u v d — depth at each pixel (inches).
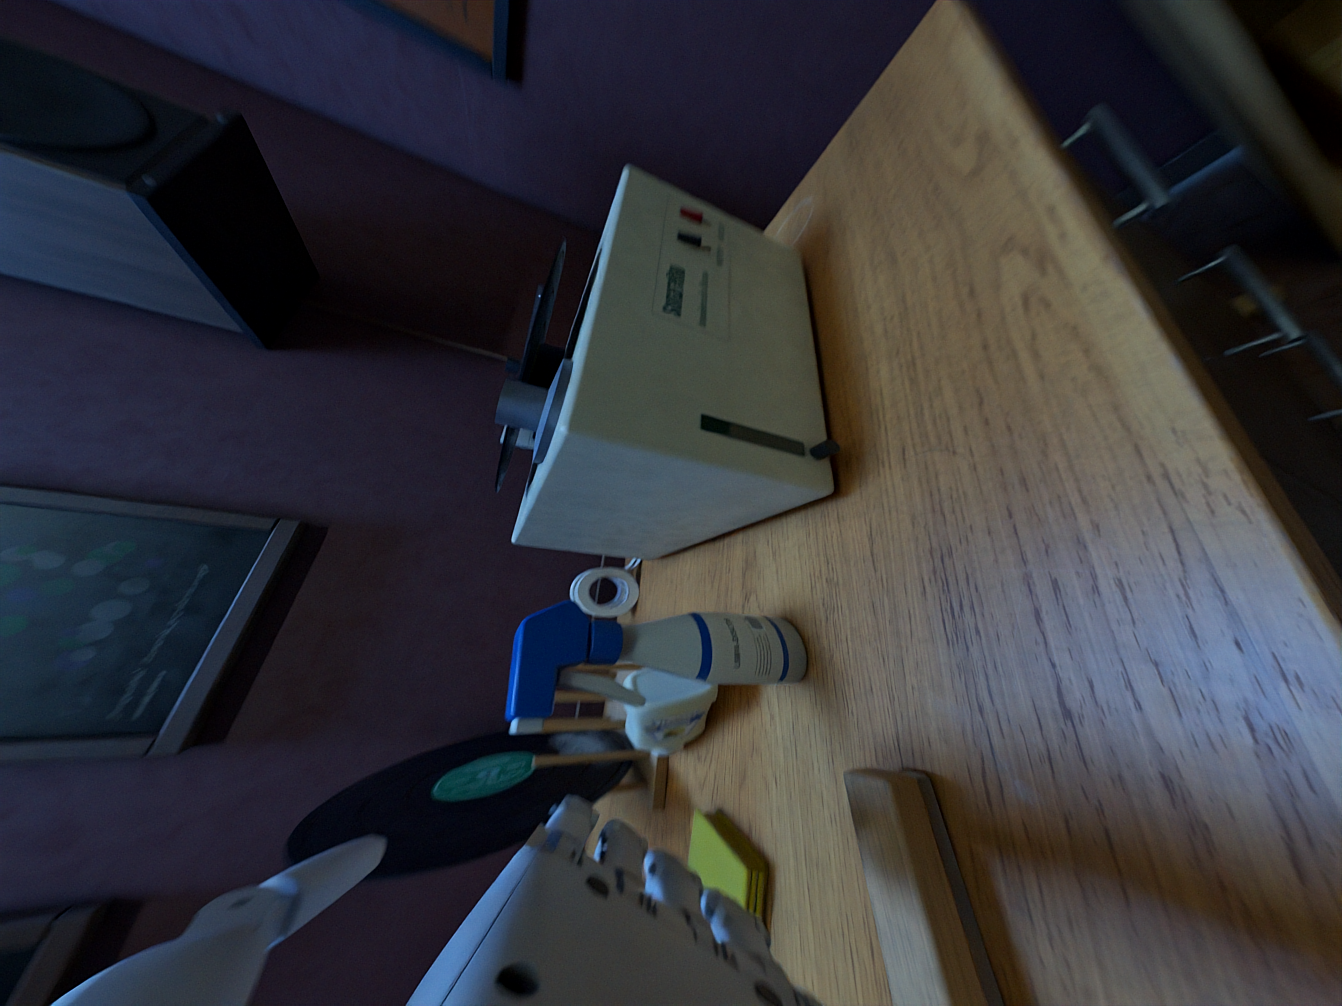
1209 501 5.16
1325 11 20.36
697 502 11.64
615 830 5.18
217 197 17.49
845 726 9.02
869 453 10.47
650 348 9.71
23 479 17.52
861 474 10.53
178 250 16.86
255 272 20.73
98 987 2.23
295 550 20.49
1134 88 26.70
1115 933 4.94
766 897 9.74
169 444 19.96
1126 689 5.38
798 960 8.57
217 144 16.82
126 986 2.25
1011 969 5.66
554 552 25.89
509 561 24.56
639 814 16.47
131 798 15.64
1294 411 16.05
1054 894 5.48
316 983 15.86
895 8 23.89
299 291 24.48
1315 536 8.95
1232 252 14.36
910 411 9.66
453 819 12.55
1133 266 7.16
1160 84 26.44
